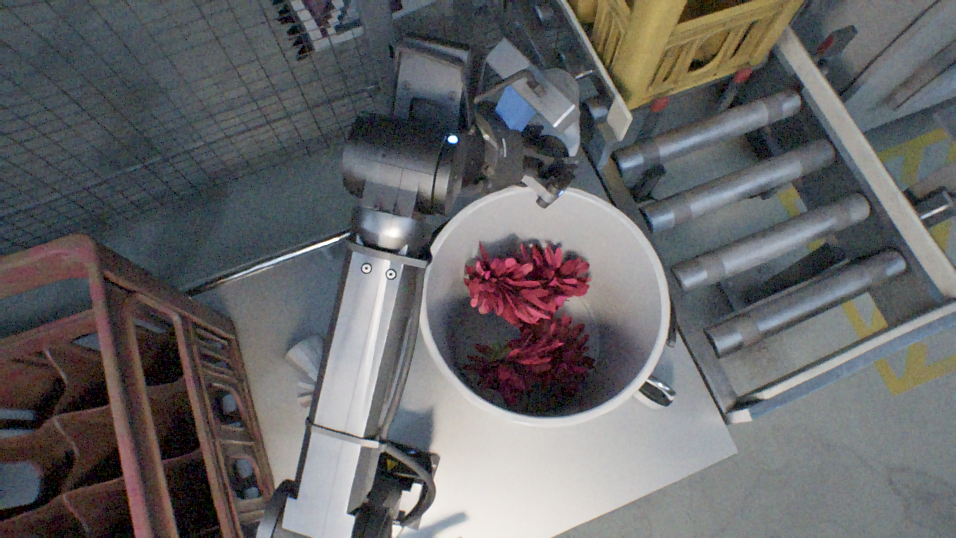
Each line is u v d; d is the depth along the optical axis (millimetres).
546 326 839
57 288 1576
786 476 1420
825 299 898
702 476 1422
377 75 1353
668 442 835
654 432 839
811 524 1384
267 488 787
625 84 921
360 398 388
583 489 815
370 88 1408
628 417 846
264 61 1805
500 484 817
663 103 965
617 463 826
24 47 1828
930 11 1055
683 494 1410
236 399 812
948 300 849
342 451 390
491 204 697
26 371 775
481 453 830
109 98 1768
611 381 714
